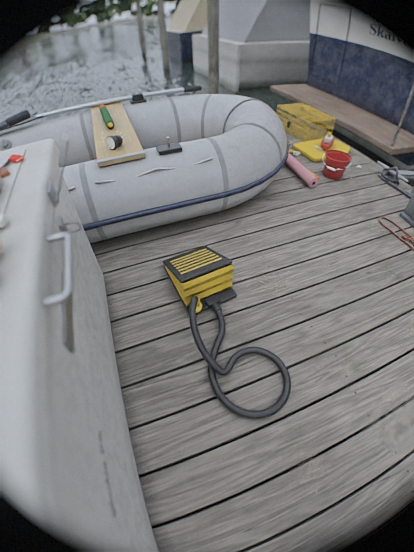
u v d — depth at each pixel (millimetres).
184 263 985
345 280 1043
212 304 941
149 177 1025
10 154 574
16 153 601
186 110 1566
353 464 633
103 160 982
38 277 353
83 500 285
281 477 625
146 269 1099
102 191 985
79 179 971
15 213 433
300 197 1428
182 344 876
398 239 1202
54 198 519
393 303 964
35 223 415
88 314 625
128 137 1131
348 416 715
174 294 1012
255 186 1197
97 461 382
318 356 839
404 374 785
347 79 2647
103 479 378
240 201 1251
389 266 1089
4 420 219
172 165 1045
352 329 899
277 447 673
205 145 1103
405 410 712
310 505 578
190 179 1069
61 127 1409
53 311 402
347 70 2598
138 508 497
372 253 1141
